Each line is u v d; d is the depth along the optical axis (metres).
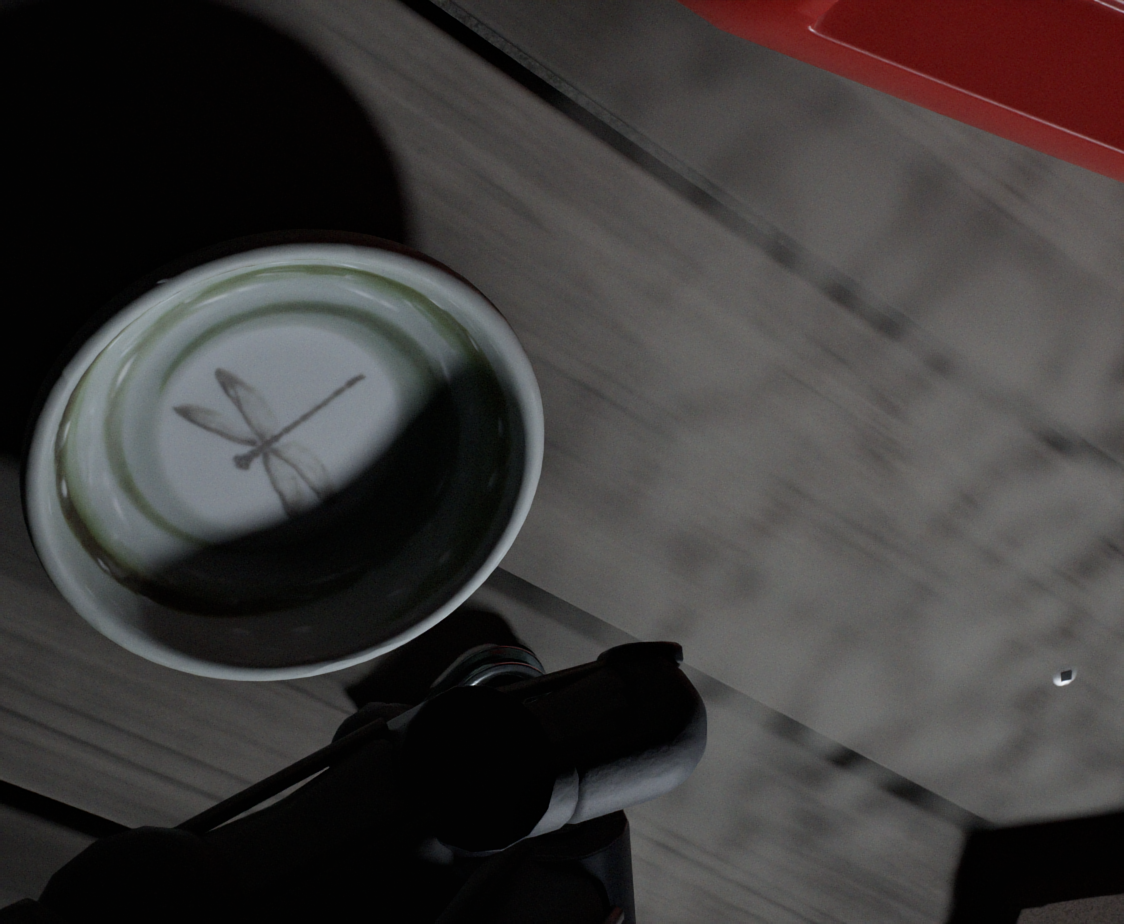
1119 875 0.538
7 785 0.440
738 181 0.405
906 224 0.422
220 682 0.434
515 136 0.386
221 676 0.403
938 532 0.467
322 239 0.361
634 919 0.234
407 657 0.444
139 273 0.380
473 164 0.387
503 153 0.388
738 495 0.446
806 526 0.455
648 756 0.216
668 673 0.220
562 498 0.433
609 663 0.224
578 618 0.459
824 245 0.419
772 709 0.481
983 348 0.444
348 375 0.393
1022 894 0.527
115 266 0.378
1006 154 0.420
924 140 0.412
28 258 0.373
